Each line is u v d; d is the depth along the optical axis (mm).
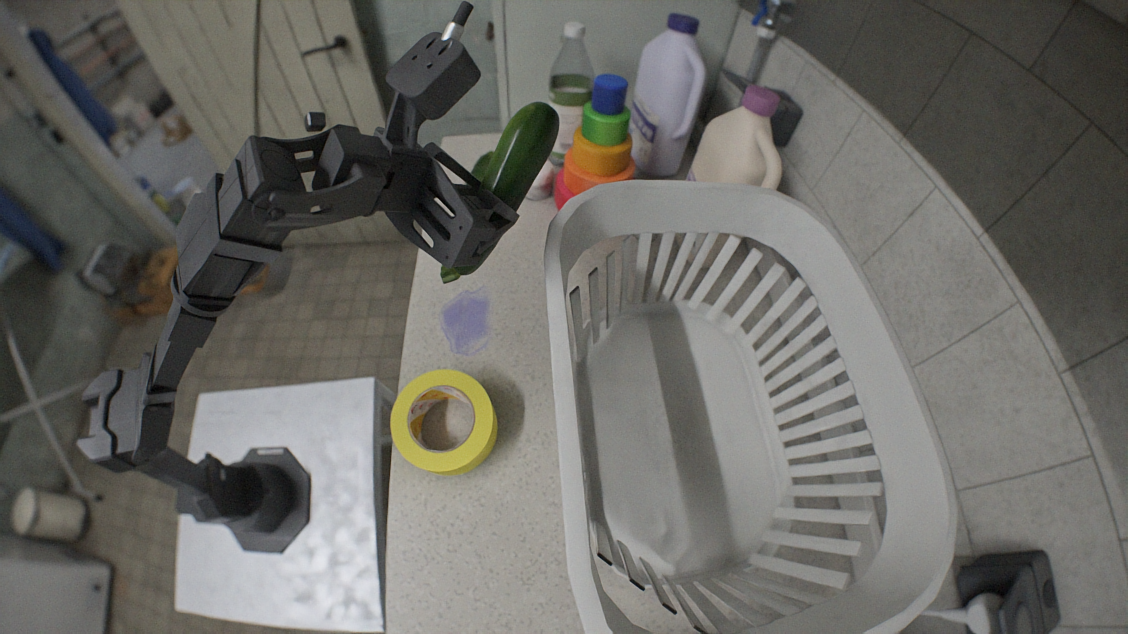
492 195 267
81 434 1089
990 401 212
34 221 840
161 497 1019
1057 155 136
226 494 419
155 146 2629
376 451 613
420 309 530
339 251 1756
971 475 220
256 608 418
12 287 786
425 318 522
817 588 315
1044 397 158
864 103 344
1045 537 129
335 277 1664
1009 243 193
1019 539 153
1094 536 88
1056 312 151
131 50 2552
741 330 487
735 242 407
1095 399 112
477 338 506
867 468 269
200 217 169
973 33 179
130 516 943
